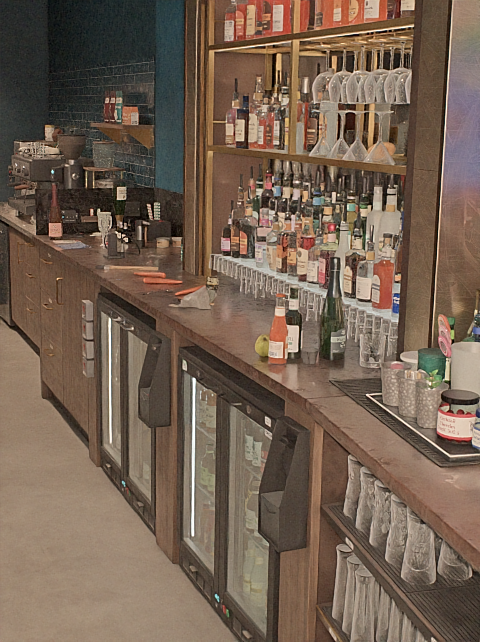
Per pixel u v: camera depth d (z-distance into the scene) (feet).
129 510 14.680
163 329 12.691
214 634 11.254
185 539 12.500
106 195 20.034
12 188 29.198
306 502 9.104
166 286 14.239
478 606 7.232
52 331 18.931
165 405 12.584
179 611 11.755
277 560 9.915
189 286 14.274
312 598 9.260
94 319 15.916
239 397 10.477
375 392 8.968
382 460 7.270
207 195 14.878
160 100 19.854
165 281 14.426
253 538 10.438
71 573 12.662
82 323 16.184
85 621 11.486
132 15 21.234
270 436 9.856
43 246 18.722
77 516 14.430
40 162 23.790
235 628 11.140
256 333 11.341
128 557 13.143
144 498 13.969
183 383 12.187
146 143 20.613
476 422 7.430
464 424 7.447
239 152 13.646
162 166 20.001
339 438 7.988
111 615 11.632
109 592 12.184
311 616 9.297
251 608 11.073
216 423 11.154
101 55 23.672
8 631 11.235
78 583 12.399
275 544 9.188
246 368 9.998
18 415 19.094
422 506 6.505
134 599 12.022
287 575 9.636
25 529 13.953
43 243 18.704
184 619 11.572
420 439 7.662
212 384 11.169
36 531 13.894
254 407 10.122
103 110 22.310
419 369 8.619
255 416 10.113
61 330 18.201
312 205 12.502
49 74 28.825
